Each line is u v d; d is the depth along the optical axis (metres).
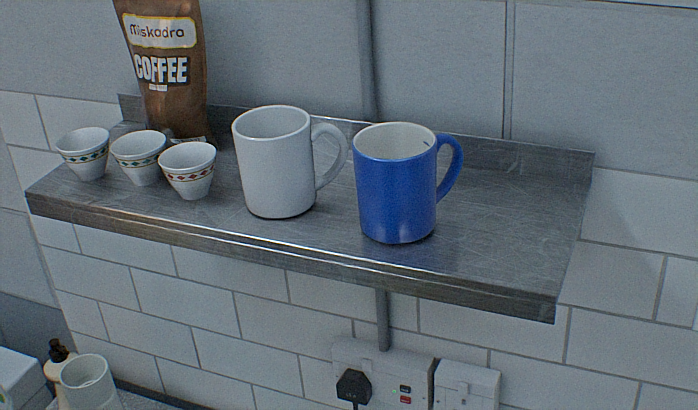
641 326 0.905
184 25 0.851
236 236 0.777
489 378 1.024
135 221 0.830
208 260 1.154
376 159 0.690
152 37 0.869
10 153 1.217
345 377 1.086
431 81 0.850
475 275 0.691
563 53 0.772
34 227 1.295
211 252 0.805
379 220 0.726
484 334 1.011
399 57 0.850
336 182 0.849
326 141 0.917
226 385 1.305
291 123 0.808
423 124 0.883
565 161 0.805
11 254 1.371
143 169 0.852
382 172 0.695
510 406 1.061
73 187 0.883
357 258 0.728
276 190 0.770
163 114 0.896
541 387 1.020
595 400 0.994
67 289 1.352
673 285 0.858
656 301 0.878
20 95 1.135
